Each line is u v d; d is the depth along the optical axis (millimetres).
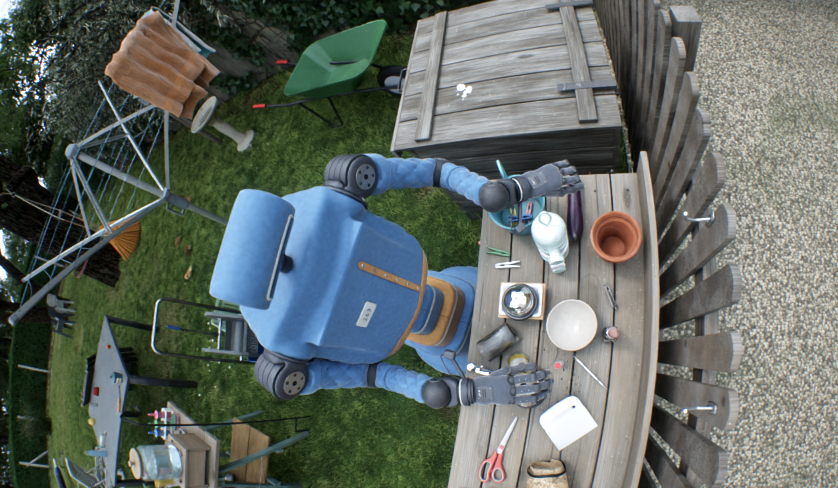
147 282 4011
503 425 830
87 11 1758
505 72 1171
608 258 735
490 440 831
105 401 2356
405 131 1303
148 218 4674
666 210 896
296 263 690
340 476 1830
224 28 3012
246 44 3258
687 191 720
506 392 654
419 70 1385
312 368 757
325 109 2979
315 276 692
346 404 1977
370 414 1869
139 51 969
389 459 1721
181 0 2527
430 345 1262
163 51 1058
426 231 2096
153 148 5868
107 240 1208
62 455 5899
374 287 833
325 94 2387
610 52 1709
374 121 2636
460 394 699
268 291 555
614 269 863
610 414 712
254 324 717
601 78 980
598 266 846
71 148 1234
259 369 696
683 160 678
